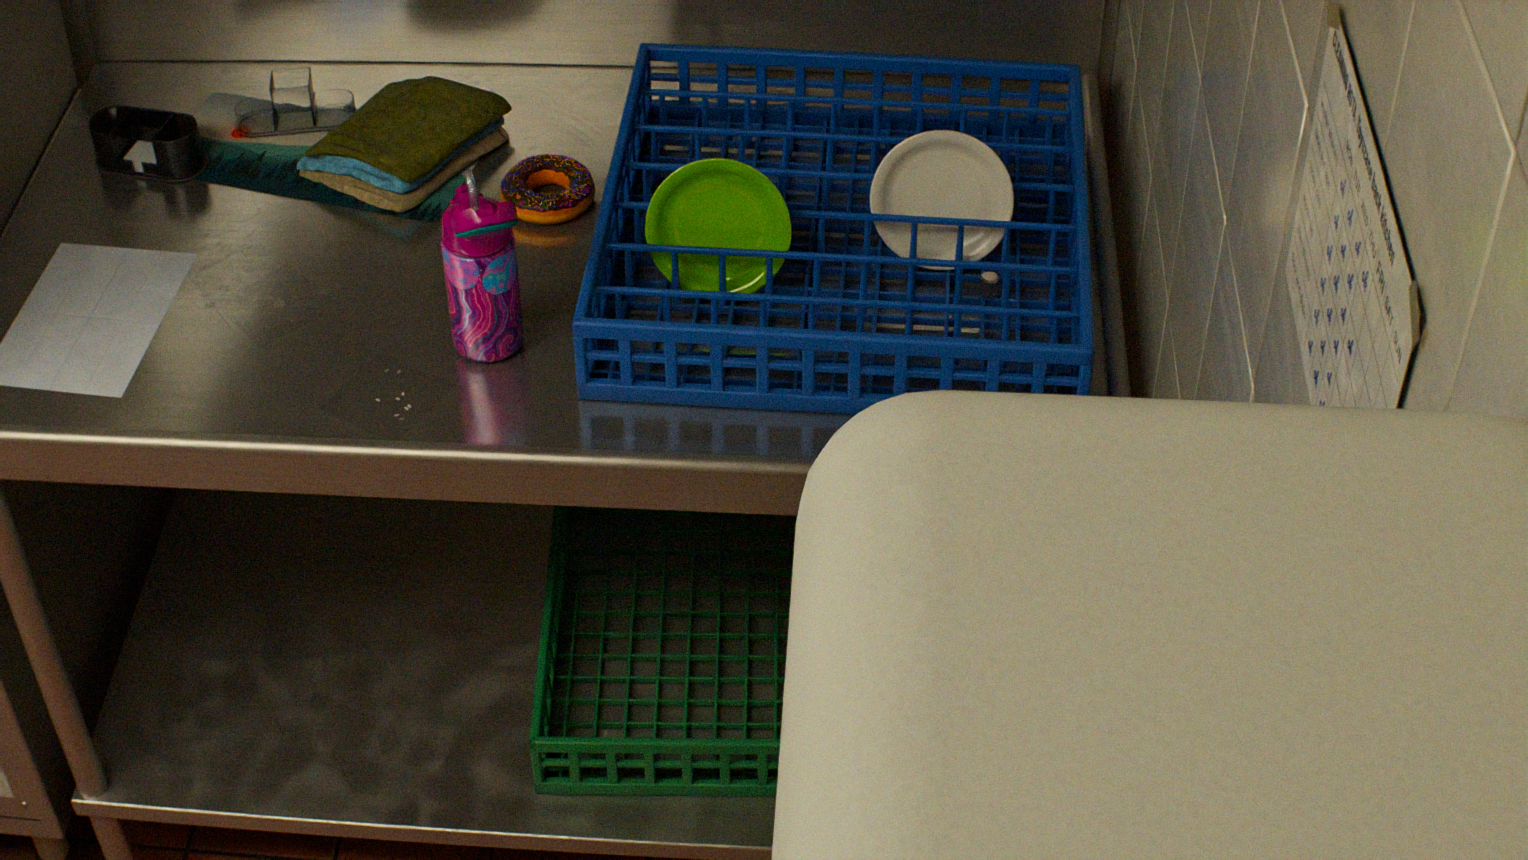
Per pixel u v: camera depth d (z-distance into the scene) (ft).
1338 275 4.083
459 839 8.282
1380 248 3.736
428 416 6.939
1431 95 3.455
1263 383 4.944
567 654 8.861
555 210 7.606
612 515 9.451
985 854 1.985
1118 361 7.036
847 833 2.037
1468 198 3.221
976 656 2.166
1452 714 2.099
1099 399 2.480
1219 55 5.713
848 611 2.257
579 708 8.706
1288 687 2.130
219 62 8.500
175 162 7.841
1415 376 3.527
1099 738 2.086
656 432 6.879
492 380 7.065
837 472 2.432
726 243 7.255
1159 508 2.319
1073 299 7.251
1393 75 3.726
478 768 8.476
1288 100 4.720
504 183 7.703
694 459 6.704
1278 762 2.060
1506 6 3.016
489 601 9.138
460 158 7.892
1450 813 2.008
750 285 7.263
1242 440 2.397
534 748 8.182
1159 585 2.235
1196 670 2.149
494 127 8.008
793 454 6.803
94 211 7.775
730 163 7.127
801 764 2.161
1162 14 6.904
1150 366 6.986
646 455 6.716
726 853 8.225
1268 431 2.411
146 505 9.489
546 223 7.640
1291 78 4.688
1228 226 5.510
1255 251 5.103
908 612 2.217
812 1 8.164
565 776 8.449
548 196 7.629
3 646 7.825
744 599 9.146
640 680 8.777
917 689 2.139
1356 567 2.251
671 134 8.083
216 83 8.387
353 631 9.010
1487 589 2.225
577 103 8.241
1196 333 6.011
